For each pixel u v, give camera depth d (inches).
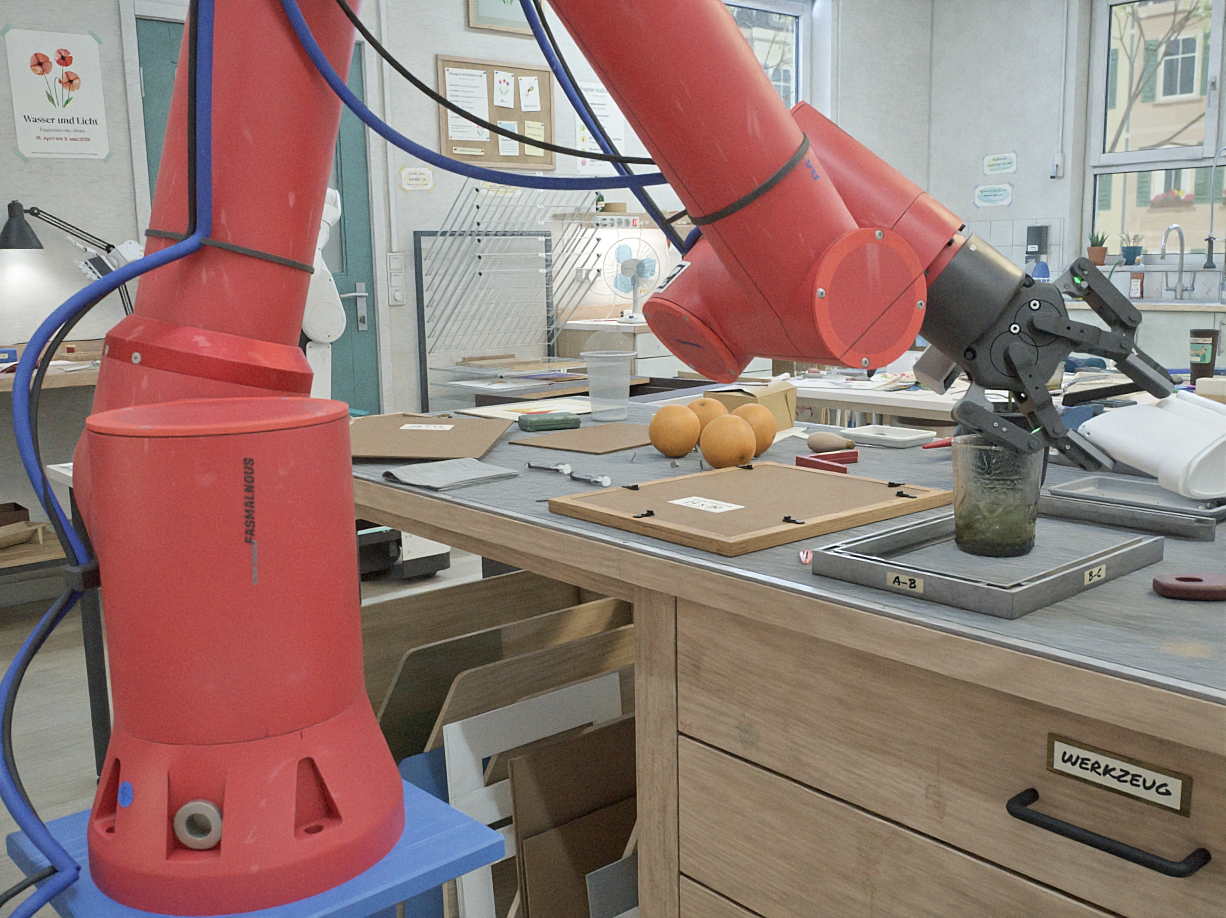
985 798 34.72
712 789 43.79
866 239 25.89
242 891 20.32
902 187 30.73
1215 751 28.09
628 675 70.19
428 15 196.54
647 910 47.67
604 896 54.25
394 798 22.76
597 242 203.89
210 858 20.36
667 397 117.22
